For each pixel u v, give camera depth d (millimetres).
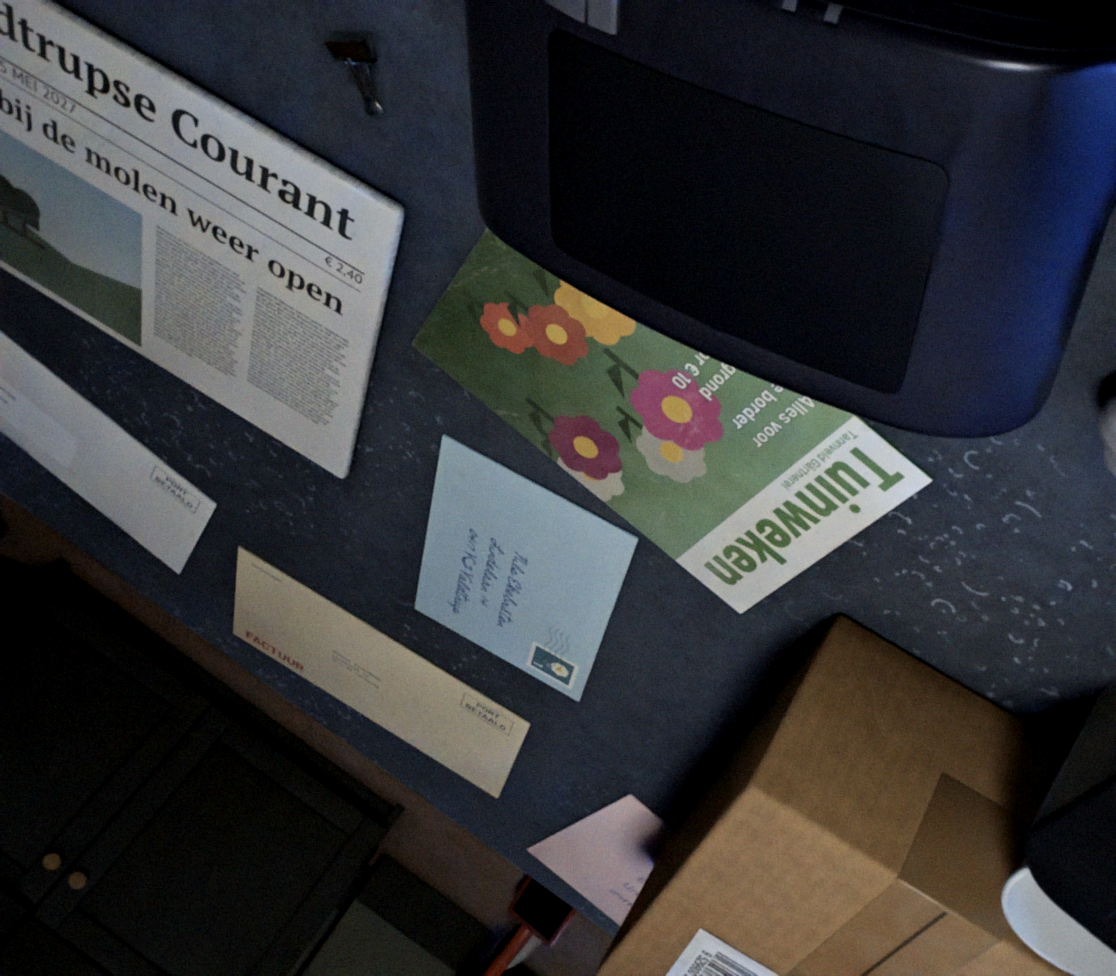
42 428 920
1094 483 533
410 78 569
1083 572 564
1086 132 308
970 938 577
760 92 335
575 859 947
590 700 810
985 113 307
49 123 693
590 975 3008
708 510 649
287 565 882
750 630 695
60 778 2696
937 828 593
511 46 386
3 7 653
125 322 777
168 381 810
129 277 746
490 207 437
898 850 583
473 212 601
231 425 807
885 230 339
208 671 2955
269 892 2718
